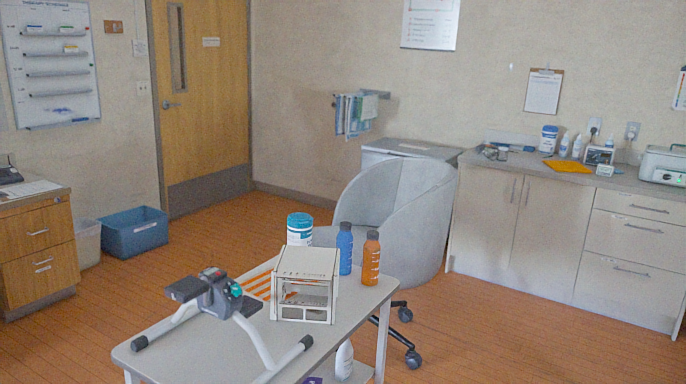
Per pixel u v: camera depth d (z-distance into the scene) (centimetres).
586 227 304.2
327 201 478.3
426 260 237.3
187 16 404.0
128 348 149.2
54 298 301.9
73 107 337.6
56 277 292.2
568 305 327.7
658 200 280.1
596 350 281.8
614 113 331.6
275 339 156.8
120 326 282.8
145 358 145.2
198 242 394.0
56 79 324.0
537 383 252.8
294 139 481.2
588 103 338.3
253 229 423.7
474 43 368.4
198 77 427.1
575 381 255.6
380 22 403.6
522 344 284.1
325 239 268.2
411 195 280.7
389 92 413.8
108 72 355.9
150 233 372.3
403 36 395.9
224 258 369.6
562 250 315.3
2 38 292.2
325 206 481.1
